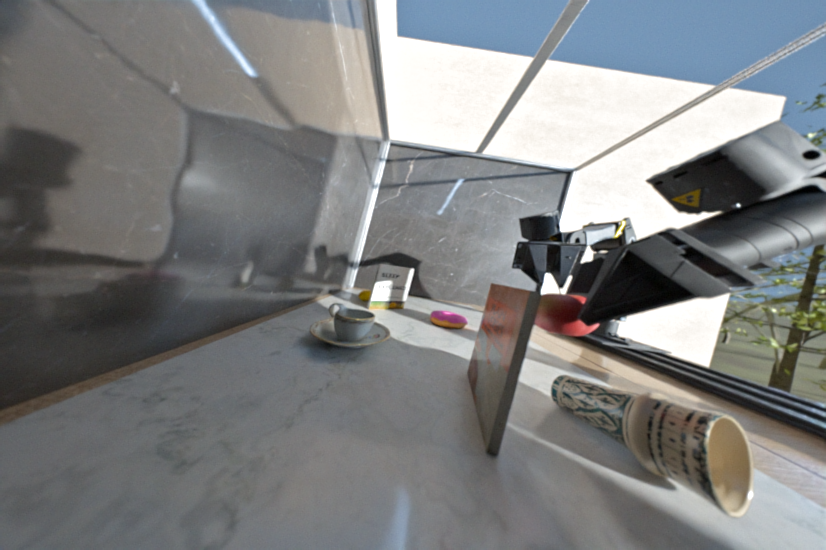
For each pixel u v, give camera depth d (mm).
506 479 136
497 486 131
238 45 220
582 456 165
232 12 206
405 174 995
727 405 299
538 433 184
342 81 448
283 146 324
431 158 996
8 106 112
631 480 150
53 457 111
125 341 190
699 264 157
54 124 127
